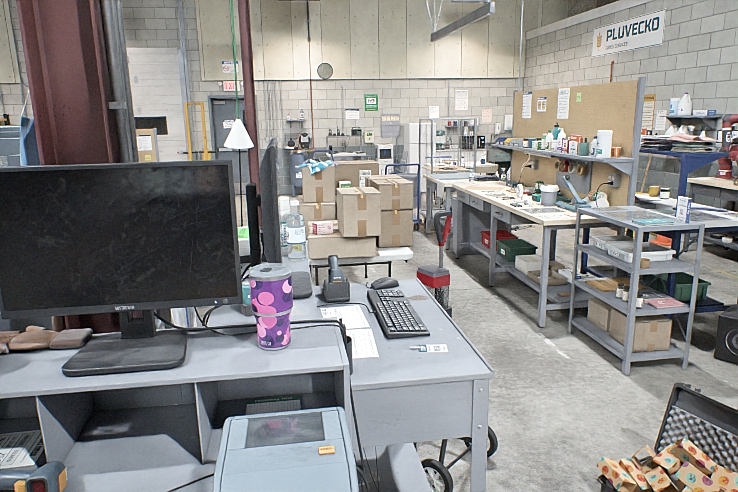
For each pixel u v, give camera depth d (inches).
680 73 300.44
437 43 475.06
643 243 156.08
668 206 187.53
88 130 51.97
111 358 43.93
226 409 52.20
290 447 33.88
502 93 494.96
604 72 371.16
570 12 450.06
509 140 243.41
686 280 183.32
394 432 58.75
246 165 483.57
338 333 49.75
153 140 310.18
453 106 491.00
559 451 113.43
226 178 43.43
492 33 480.12
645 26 326.71
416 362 61.29
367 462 78.76
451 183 272.12
